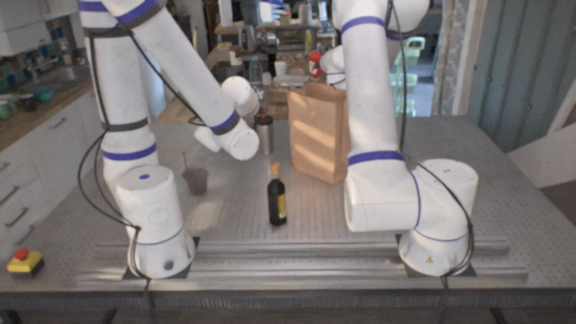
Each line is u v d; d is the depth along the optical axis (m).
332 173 1.673
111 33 1.057
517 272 1.159
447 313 2.179
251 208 1.568
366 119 1.132
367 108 1.137
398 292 1.170
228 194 1.663
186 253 1.249
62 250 1.393
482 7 3.344
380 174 1.080
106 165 1.231
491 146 1.941
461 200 1.054
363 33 1.183
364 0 1.205
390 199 1.064
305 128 1.678
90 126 3.089
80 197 1.690
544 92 2.525
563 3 2.324
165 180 1.119
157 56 1.042
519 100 2.822
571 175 2.256
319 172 1.728
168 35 1.012
